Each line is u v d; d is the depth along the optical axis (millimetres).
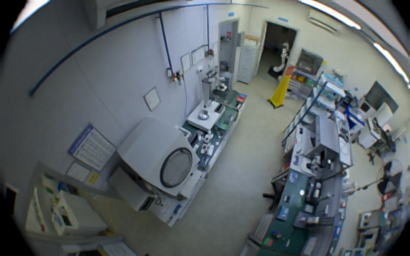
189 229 1760
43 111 329
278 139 2798
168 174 938
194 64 1687
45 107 339
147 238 1582
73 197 1369
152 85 1207
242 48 3135
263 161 2502
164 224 1789
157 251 1444
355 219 1209
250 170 2404
